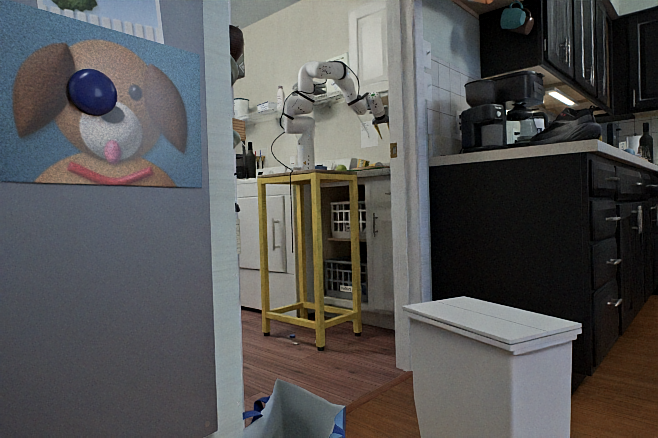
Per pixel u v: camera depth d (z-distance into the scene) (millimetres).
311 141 2380
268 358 2084
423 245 1824
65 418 358
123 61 395
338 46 3383
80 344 367
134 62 402
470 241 1774
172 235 429
